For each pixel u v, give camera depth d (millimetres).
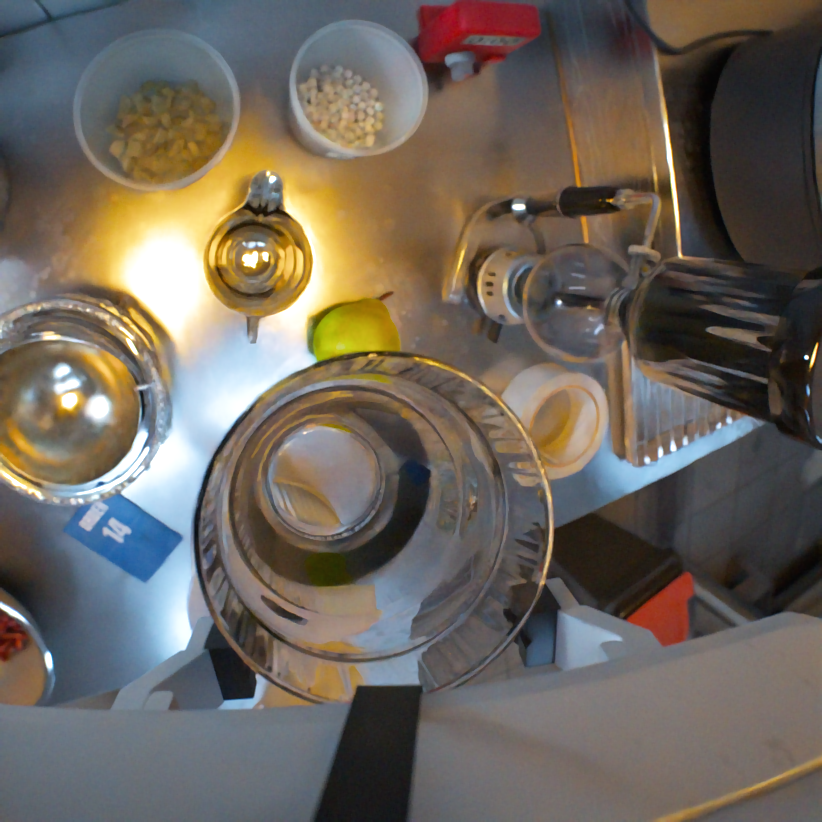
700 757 69
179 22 340
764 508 2188
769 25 377
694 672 87
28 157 331
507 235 484
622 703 83
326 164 412
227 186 391
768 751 66
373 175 428
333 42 335
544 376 500
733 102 340
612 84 401
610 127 425
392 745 75
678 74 359
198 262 401
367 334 396
